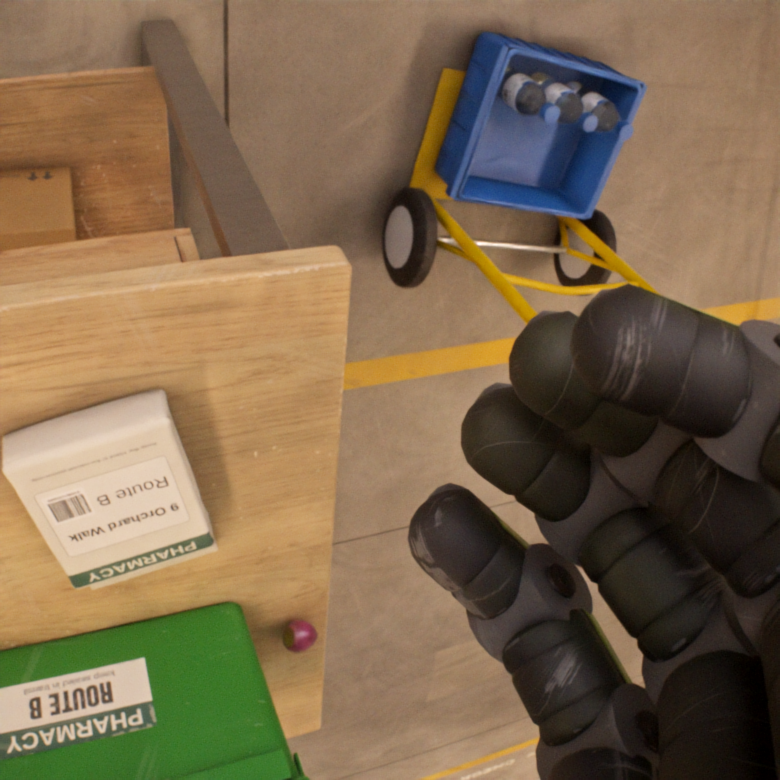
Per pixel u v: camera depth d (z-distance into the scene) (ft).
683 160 5.902
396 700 10.142
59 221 3.192
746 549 0.276
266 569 2.538
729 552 0.281
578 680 0.346
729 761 0.252
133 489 1.909
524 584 0.368
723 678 0.286
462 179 4.771
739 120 5.838
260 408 2.081
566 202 5.394
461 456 7.249
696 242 6.558
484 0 4.510
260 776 2.078
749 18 5.238
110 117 3.553
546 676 0.352
